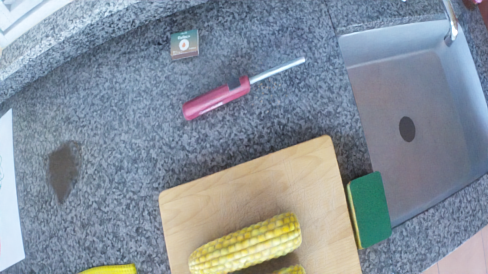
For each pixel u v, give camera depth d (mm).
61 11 519
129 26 606
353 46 708
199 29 619
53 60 576
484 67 625
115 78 597
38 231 529
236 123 580
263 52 610
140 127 577
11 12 457
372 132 764
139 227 540
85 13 516
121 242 533
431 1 656
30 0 468
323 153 549
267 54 609
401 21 652
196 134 575
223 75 599
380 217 517
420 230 544
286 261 512
